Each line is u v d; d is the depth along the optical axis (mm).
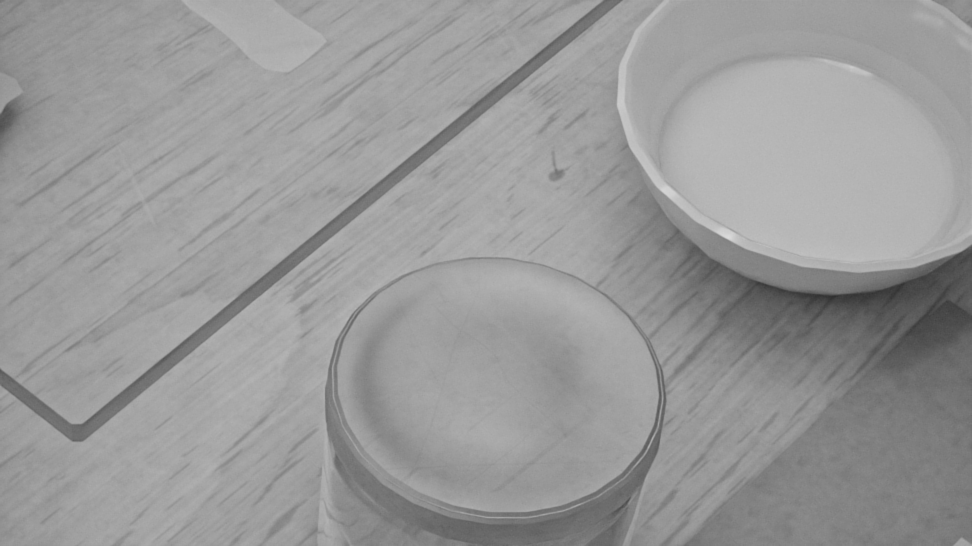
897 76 579
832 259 523
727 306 554
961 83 569
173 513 509
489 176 570
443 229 560
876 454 531
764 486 523
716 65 577
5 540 502
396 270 552
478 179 569
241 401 527
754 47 580
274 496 514
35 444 516
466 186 568
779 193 557
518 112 583
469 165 572
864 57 581
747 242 522
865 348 550
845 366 547
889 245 551
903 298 559
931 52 573
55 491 510
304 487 516
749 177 559
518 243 559
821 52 582
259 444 521
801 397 540
